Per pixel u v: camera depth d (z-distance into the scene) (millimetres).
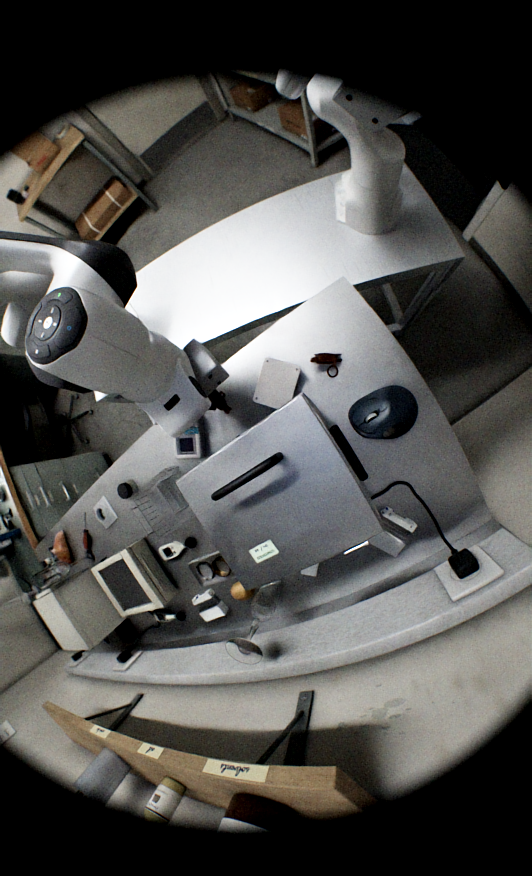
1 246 164
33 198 846
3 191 851
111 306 179
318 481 263
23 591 1145
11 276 354
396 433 395
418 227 432
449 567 301
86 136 856
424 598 293
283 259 566
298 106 746
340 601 468
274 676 346
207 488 309
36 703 543
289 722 255
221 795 136
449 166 589
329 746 191
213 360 330
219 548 315
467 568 257
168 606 659
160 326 715
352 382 429
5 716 482
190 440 531
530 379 704
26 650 961
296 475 270
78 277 202
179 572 621
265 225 565
